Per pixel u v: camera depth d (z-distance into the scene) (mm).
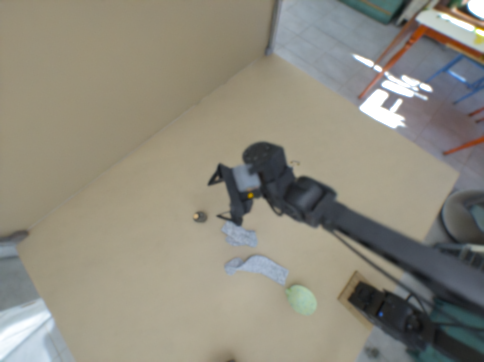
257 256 542
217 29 594
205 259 560
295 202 249
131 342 485
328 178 660
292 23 2199
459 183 1477
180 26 499
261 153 265
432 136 1637
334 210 229
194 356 476
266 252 569
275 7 712
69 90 413
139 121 618
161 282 536
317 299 525
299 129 735
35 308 884
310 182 261
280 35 2117
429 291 1200
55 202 593
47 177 516
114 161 659
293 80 831
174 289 530
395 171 673
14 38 307
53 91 394
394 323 359
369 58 1993
